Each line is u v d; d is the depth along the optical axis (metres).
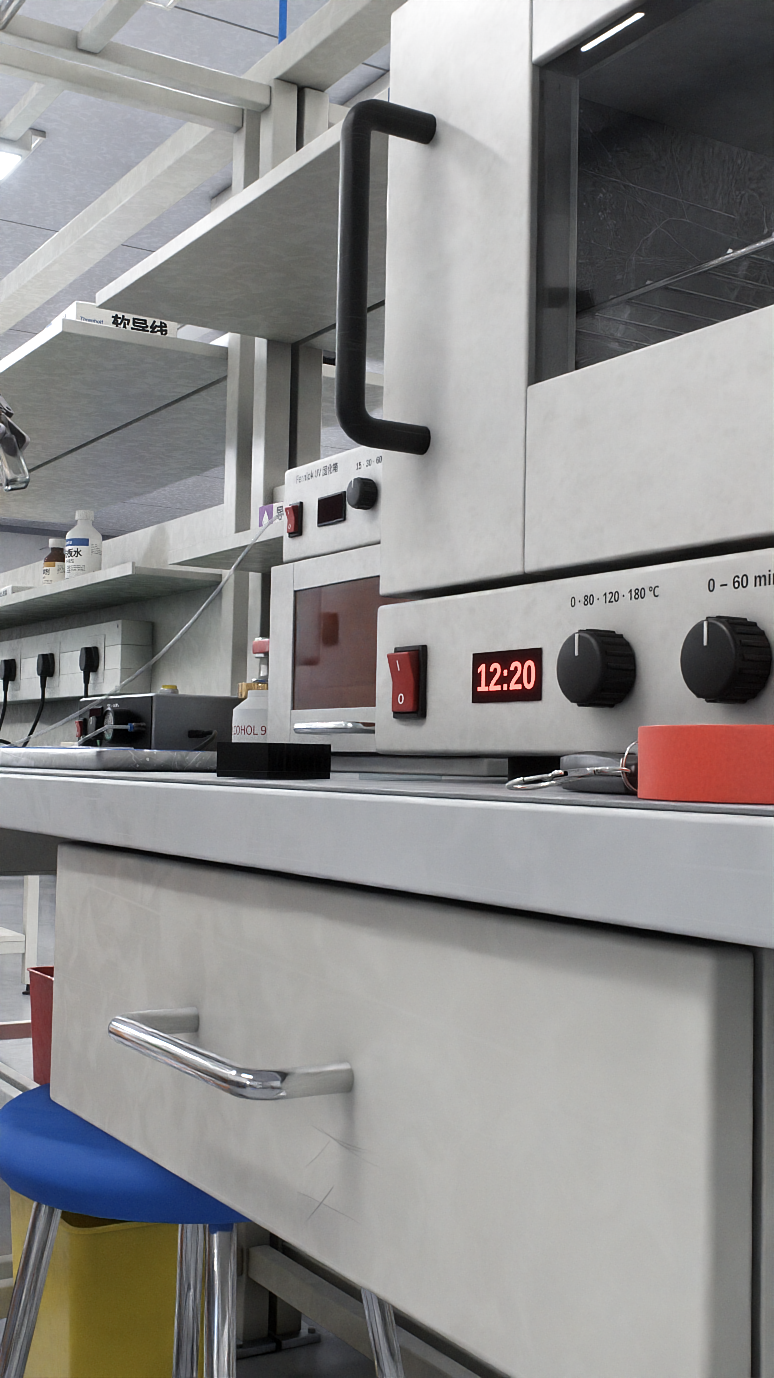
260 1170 0.541
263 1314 2.070
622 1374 0.373
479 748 0.659
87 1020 0.694
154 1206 0.970
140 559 2.529
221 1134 0.570
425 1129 0.452
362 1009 0.486
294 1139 0.521
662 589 0.563
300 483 1.155
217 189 4.351
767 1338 0.359
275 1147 0.533
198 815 0.572
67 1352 1.665
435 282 0.706
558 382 0.622
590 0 0.616
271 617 1.164
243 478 2.199
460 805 0.423
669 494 0.562
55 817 0.708
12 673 2.885
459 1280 0.434
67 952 0.720
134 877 0.654
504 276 0.659
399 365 0.731
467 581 0.674
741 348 0.533
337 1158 0.495
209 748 1.669
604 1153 0.382
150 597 2.458
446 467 0.691
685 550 0.559
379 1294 0.470
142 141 4.022
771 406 0.519
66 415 2.626
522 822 0.398
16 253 4.943
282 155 2.149
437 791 0.448
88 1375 1.654
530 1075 0.410
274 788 0.538
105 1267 1.660
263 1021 0.545
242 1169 0.554
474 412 0.674
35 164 4.193
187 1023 0.588
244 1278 2.057
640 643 0.572
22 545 10.918
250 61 3.548
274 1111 0.534
